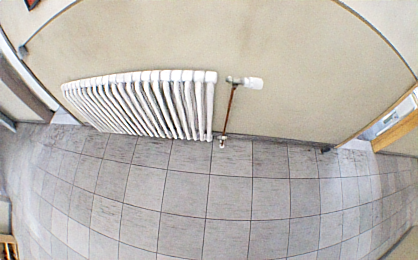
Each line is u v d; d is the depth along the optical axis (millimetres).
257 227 920
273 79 622
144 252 813
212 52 533
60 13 232
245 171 1100
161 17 388
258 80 532
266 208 979
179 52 540
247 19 383
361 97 549
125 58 554
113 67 597
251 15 366
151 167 1096
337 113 739
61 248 670
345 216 893
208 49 521
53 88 673
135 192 1006
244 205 992
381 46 240
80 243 752
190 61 583
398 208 771
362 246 707
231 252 843
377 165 1094
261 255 824
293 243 847
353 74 447
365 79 436
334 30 312
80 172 1036
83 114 784
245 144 1194
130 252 799
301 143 1181
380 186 972
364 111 639
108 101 645
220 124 1056
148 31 439
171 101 639
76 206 896
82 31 365
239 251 845
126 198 981
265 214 960
